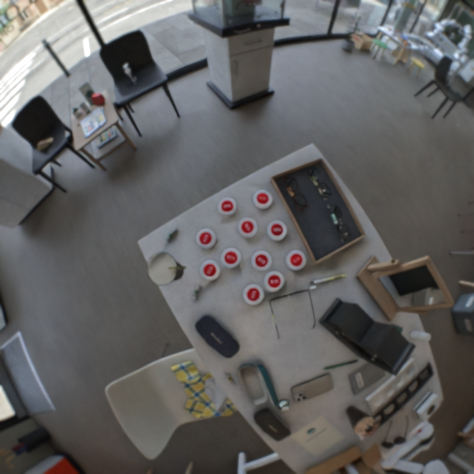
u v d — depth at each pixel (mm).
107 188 1634
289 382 613
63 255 1518
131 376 738
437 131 1709
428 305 453
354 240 703
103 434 1128
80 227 1567
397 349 428
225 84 1582
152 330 1371
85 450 1044
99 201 1611
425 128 1712
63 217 1599
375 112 1745
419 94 1866
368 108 1757
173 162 1653
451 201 1499
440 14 1363
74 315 1399
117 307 1412
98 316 1397
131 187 1622
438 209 1486
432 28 1938
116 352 1332
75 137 1297
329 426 553
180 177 1619
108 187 1636
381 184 1555
